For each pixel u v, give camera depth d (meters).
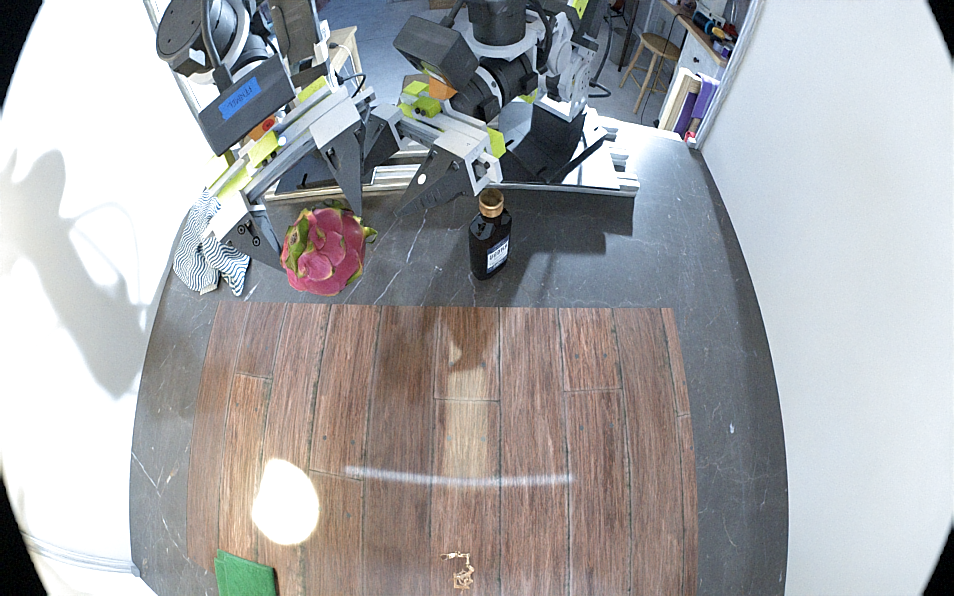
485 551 0.350
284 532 0.339
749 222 0.522
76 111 0.150
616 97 1.986
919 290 0.110
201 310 0.481
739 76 0.476
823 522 0.231
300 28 0.376
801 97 0.314
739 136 0.520
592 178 0.562
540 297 0.502
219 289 0.501
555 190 0.592
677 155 0.663
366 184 0.552
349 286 0.506
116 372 0.332
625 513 0.365
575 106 0.510
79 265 0.232
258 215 0.242
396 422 0.419
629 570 0.329
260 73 0.146
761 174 0.468
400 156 0.626
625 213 0.577
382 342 0.466
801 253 0.376
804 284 0.370
